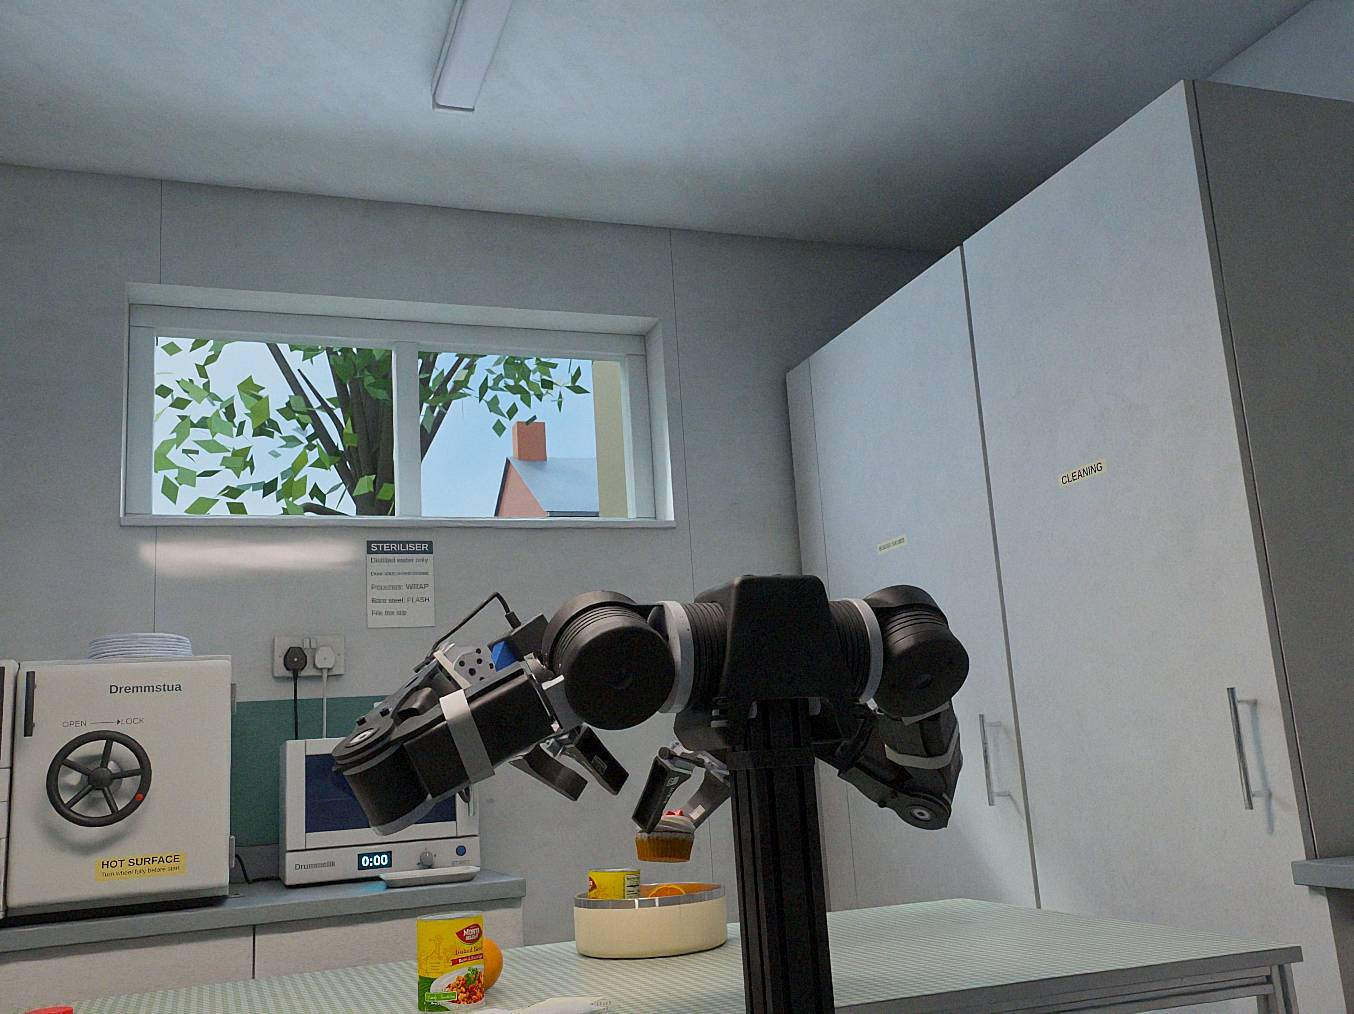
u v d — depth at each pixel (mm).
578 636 1108
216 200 2920
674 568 3111
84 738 1984
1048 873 2254
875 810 2839
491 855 2819
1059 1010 1429
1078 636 2179
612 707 1113
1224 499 1870
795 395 3250
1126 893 2063
